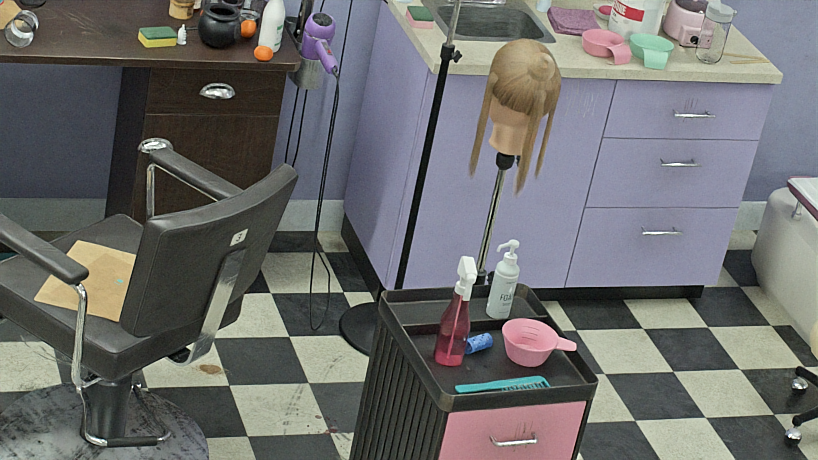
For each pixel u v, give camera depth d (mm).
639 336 5880
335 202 6090
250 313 5600
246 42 5366
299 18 5515
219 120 5355
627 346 5814
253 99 5355
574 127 5603
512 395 3944
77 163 5749
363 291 5828
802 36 6351
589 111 5592
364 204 5889
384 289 5759
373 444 4259
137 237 4855
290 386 5297
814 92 6481
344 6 5769
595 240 5832
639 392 5591
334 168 6038
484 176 5589
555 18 5720
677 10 5778
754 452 5412
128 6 5447
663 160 5742
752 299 6220
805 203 5993
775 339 6012
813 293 5938
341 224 6131
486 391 3983
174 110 5295
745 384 5736
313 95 5886
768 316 6137
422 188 5401
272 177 4453
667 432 5426
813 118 6535
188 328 4581
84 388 4759
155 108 5274
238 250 4387
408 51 5537
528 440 3995
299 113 5902
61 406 4969
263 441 5043
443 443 3948
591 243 5833
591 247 5840
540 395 3974
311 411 5207
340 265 5944
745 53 5815
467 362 4071
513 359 4098
